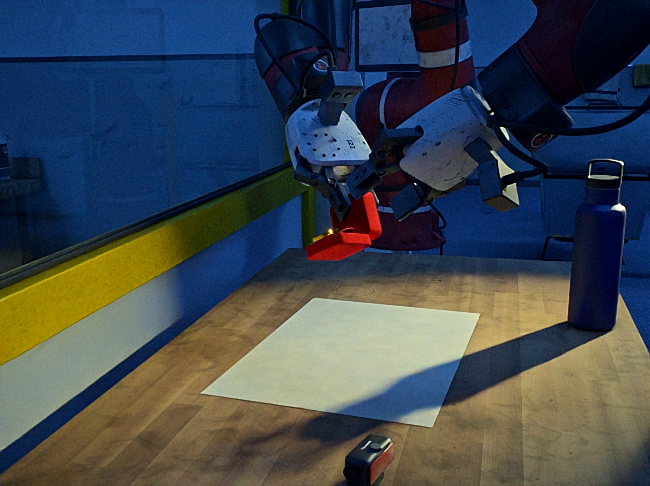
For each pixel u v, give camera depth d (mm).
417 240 1668
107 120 2343
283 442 794
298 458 760
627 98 7323
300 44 1027
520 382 942
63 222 2469
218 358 1031
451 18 1349
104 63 2301
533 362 1006
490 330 1133
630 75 7269
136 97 2301
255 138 2236
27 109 2405
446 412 860
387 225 1674
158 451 777
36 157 2437
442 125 752
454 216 6171
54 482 720
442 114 755
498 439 796
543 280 1402
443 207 6589
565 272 1457
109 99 2325
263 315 1213
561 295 1307
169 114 2287
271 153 2235
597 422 832
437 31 1360
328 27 1209
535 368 986
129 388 934
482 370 981
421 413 857
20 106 2408
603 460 751
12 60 2377
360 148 963
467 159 793
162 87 2272
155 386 940
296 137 951
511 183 735
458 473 729
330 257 895
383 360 1016
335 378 957
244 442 794
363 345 1073
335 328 1146
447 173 805
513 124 711
